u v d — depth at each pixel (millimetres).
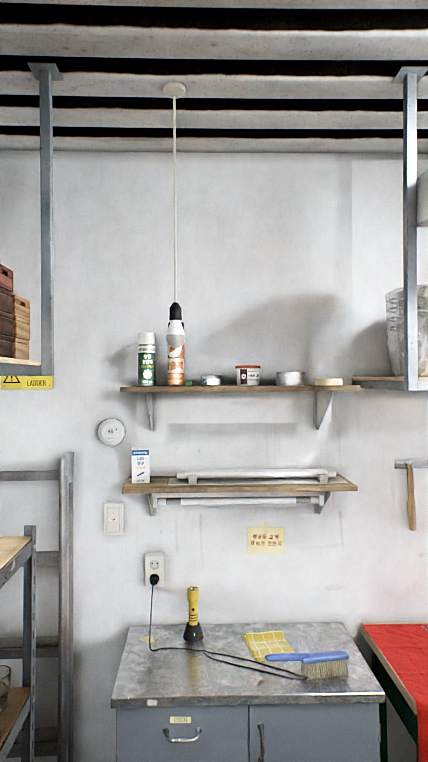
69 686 1808
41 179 1470
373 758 1572
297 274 2022
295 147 1977
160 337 2003
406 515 2023
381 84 1565
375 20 1333
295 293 2021
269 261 2020
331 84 1561
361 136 1927
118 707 1540
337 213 2030
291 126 1813
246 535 2004
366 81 1548
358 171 2034
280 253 2021
